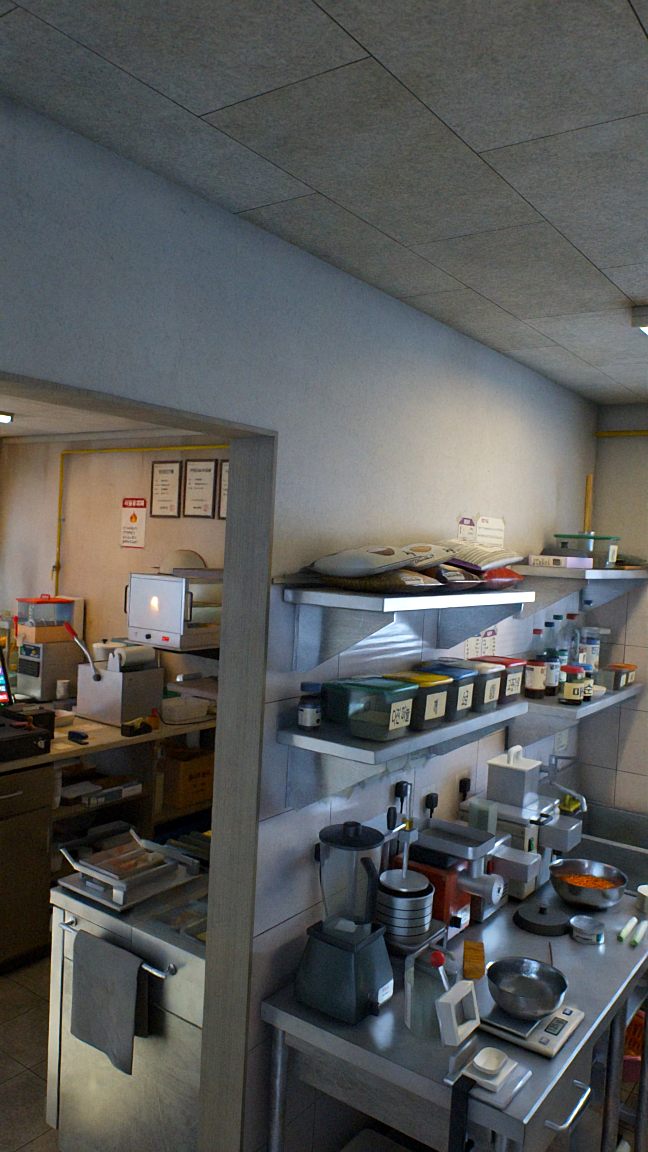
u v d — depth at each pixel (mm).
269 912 1794
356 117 1187
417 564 1819
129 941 2101
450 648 2414
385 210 1515
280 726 1779
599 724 3348
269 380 1685
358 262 1805
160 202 1422
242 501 1750
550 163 1295
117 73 1102
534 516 2870
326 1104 2028
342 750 1673
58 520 5302
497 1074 1528
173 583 4204
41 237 1238
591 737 3367
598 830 3307
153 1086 2048
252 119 1208
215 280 1542
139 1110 2078
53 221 1253
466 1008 1623
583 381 2907
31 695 4986
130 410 1438
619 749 3301
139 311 1400
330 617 1762
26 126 1205
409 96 1123
